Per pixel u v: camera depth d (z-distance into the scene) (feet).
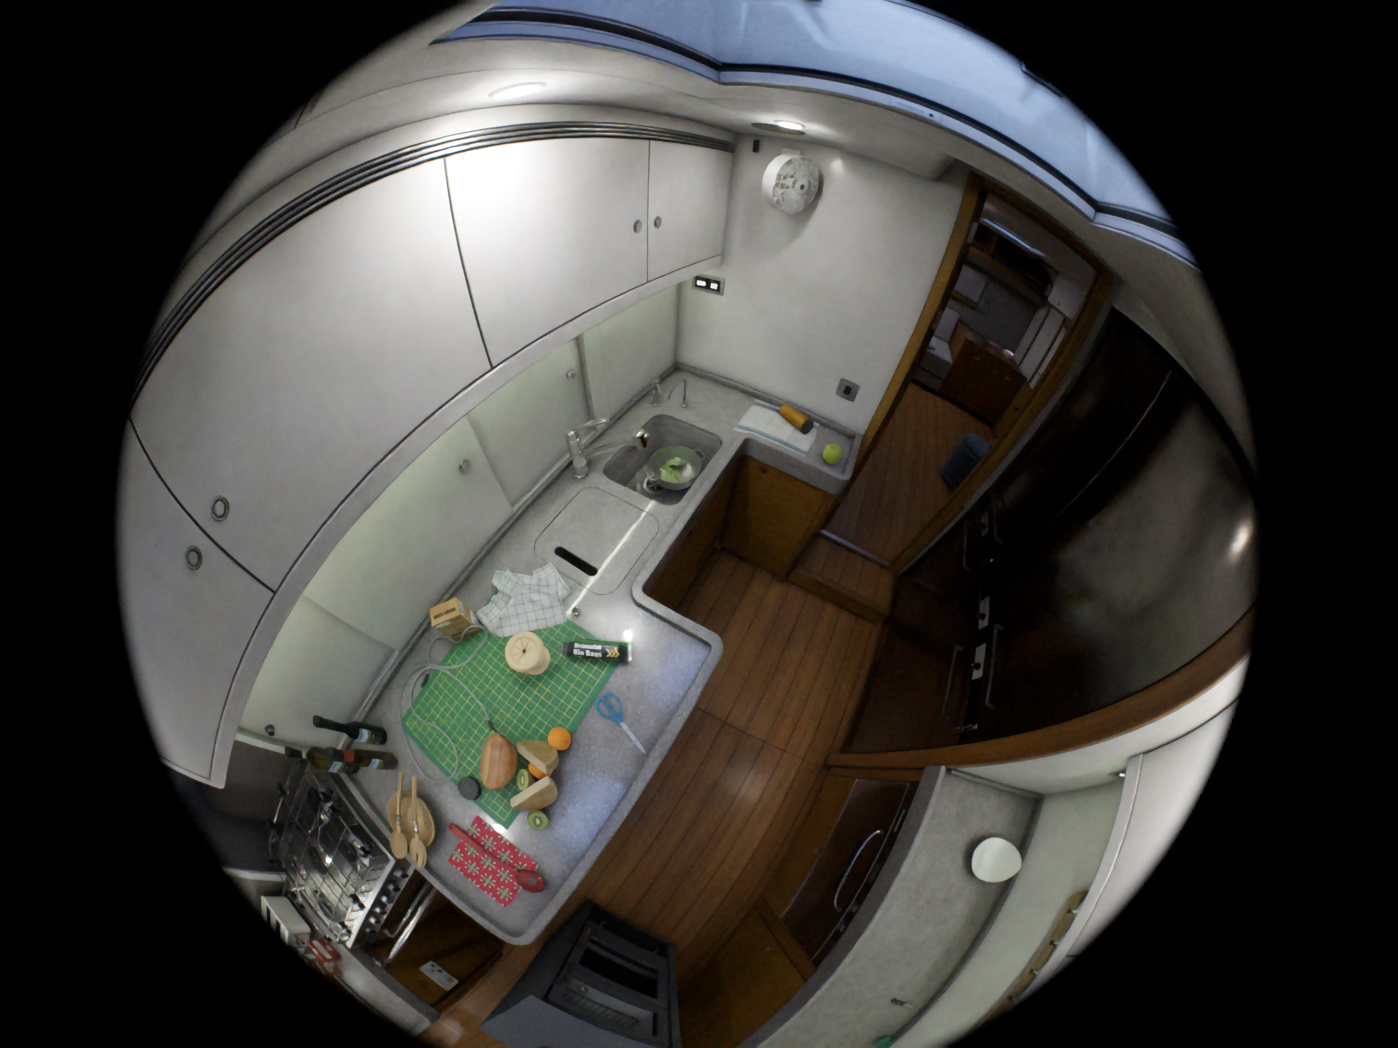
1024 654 2.131
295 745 1.428
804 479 4.540
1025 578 2.552
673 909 3.481
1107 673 1.067
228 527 0.624
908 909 1.568
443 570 2.978
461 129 0.668
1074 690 1.338
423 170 0.713
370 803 1.786
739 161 2.580
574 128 1.151
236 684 0.645
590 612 3.216
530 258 1.666
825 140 1.727
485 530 3.354
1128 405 1.246
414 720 2.417
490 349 1.826
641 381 4.848
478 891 1.612
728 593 6.664
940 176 1.666
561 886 1.761
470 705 2.603
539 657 2.643
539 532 3.654
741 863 4.007
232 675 0.625
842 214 2.633
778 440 4.647
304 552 1.136
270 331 0.546
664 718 2.739
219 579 0.583
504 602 3.157
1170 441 0.717
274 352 0.619
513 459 3.397
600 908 3.347
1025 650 2.141
